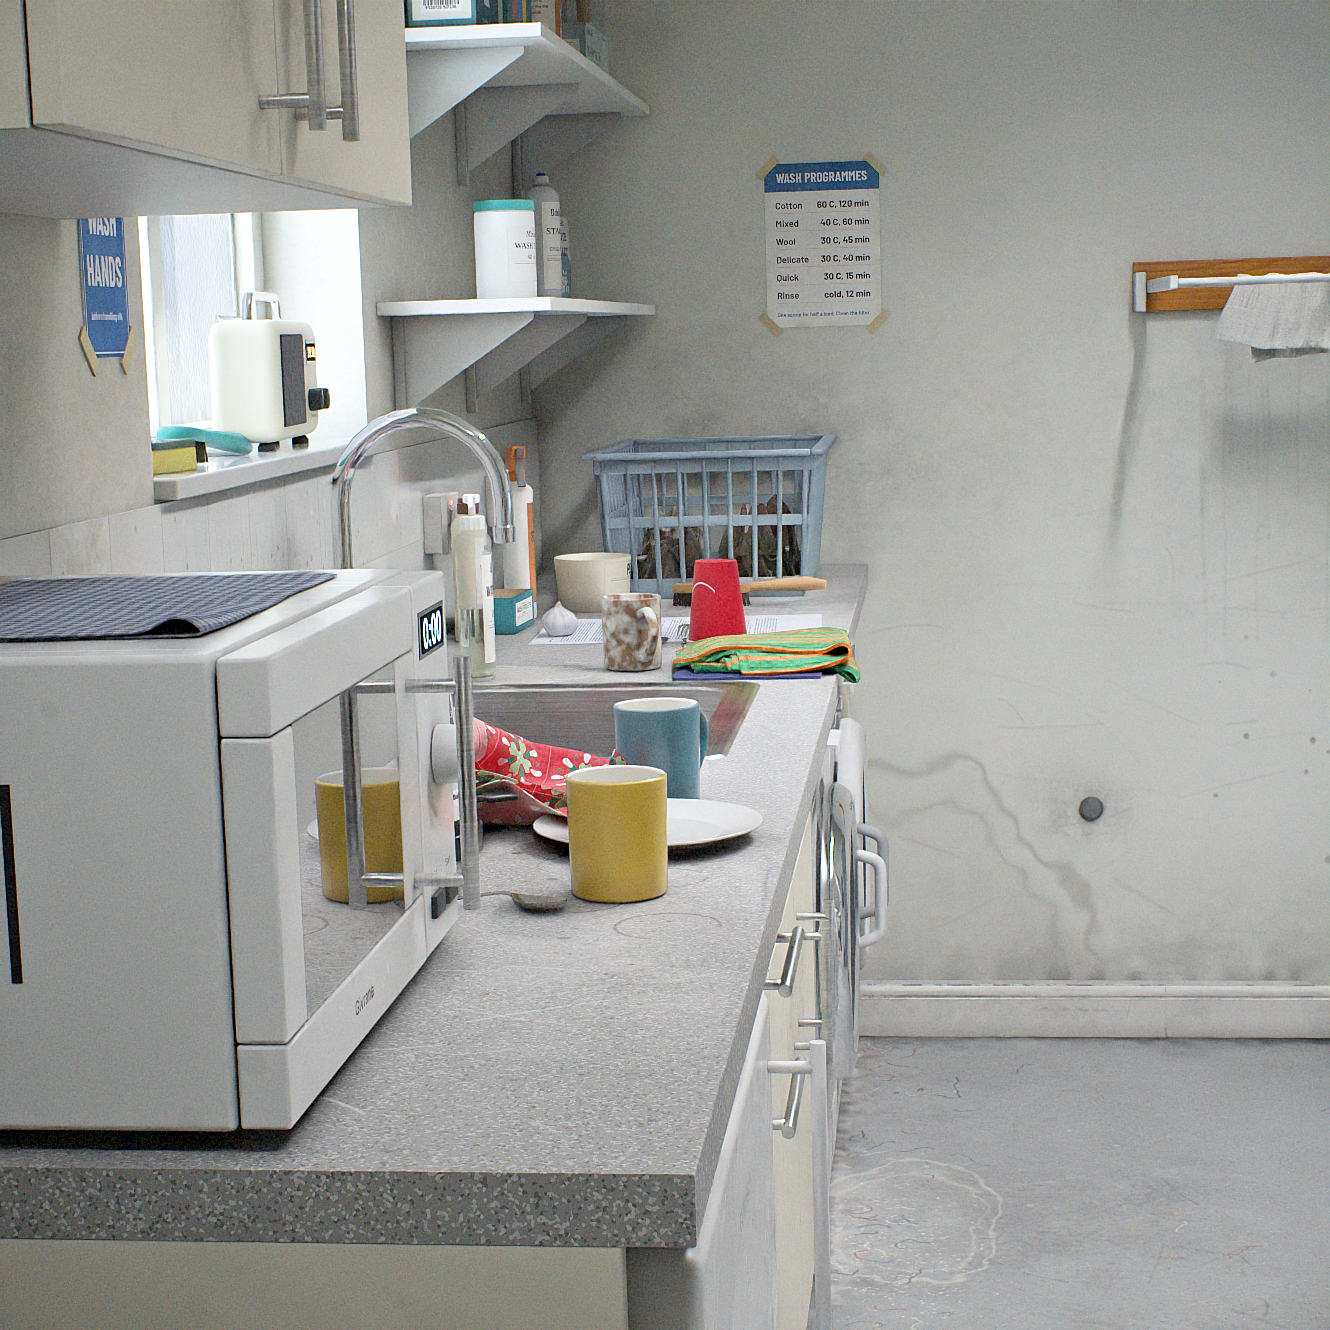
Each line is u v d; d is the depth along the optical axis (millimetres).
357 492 3133
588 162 4483
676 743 2219
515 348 3891
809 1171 3032
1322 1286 3385
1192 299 4374
